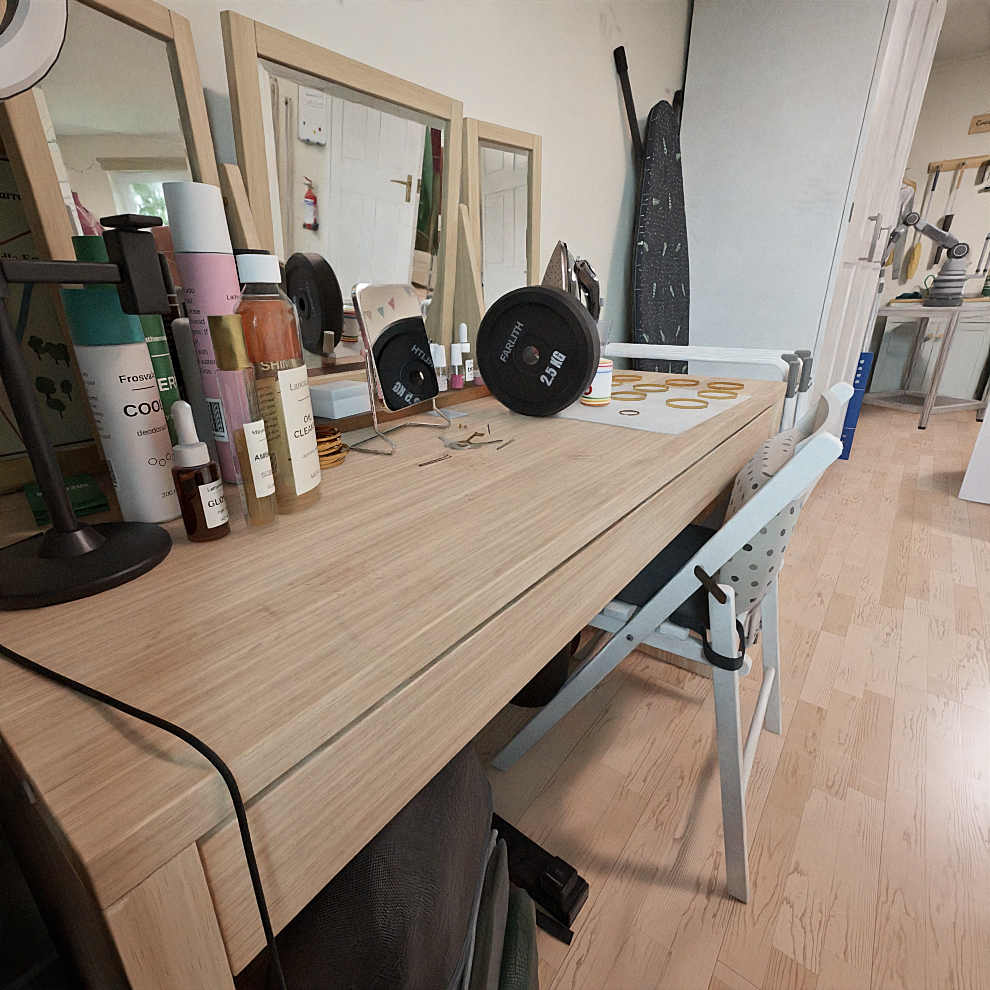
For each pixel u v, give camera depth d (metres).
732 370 1.879
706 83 1.689
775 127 1.617
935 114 4.091
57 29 0.333
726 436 0.801
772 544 0.732
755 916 0.872
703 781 1.103
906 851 0.971
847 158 1.541
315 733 0.267
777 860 0.955
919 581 1.829
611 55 1.396
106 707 0.264
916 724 1.243
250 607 0.345
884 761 1.148
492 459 0.637
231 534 0.449
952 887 0.916
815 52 1.520
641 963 0.814
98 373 0.418
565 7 1.213
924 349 4.247
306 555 0.411
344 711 0.280
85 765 0.233
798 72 1.553
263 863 0.274
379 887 0.441
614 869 0.941
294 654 0.299
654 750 1.176
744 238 1.744
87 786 0.223
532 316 0.781
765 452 0.808
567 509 0.489
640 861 0.953
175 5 0.649
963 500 2.493
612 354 1.348
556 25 1.201
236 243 0.680
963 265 3.599
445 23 0.962
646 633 0.833
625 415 0.837
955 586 1.797
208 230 0.484
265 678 0.281
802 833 1.000
